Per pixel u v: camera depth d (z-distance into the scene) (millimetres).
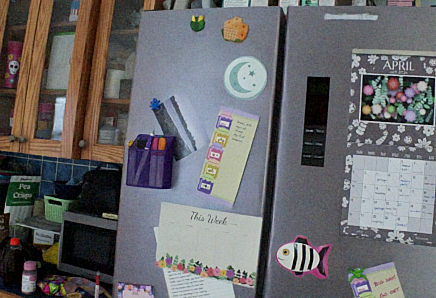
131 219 943
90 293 1244
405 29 780
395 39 785
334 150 808
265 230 871
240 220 857
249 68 879
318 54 834
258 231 843
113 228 1342
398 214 752
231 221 863
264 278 838
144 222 932
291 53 853
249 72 879
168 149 924
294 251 815
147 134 942
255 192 854
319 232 804
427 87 758
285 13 964
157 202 925
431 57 759
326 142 815
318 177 814
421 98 760
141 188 941
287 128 843
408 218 745
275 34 868
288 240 823
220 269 862
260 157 856
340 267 784
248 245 847
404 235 744
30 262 1179
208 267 871
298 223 819
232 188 864
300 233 816
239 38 885
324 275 792
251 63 879
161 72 950
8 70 1635
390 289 749
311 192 816
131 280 931
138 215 938
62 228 1412
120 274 942
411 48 774
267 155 853
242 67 885
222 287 858
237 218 859
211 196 876
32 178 1619
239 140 868
